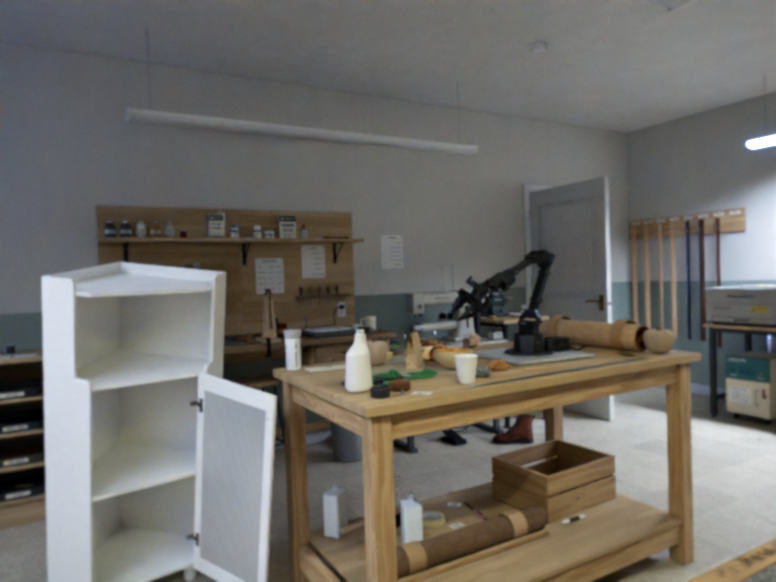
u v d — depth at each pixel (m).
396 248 4.633
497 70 4.055
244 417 2.110
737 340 5.139
